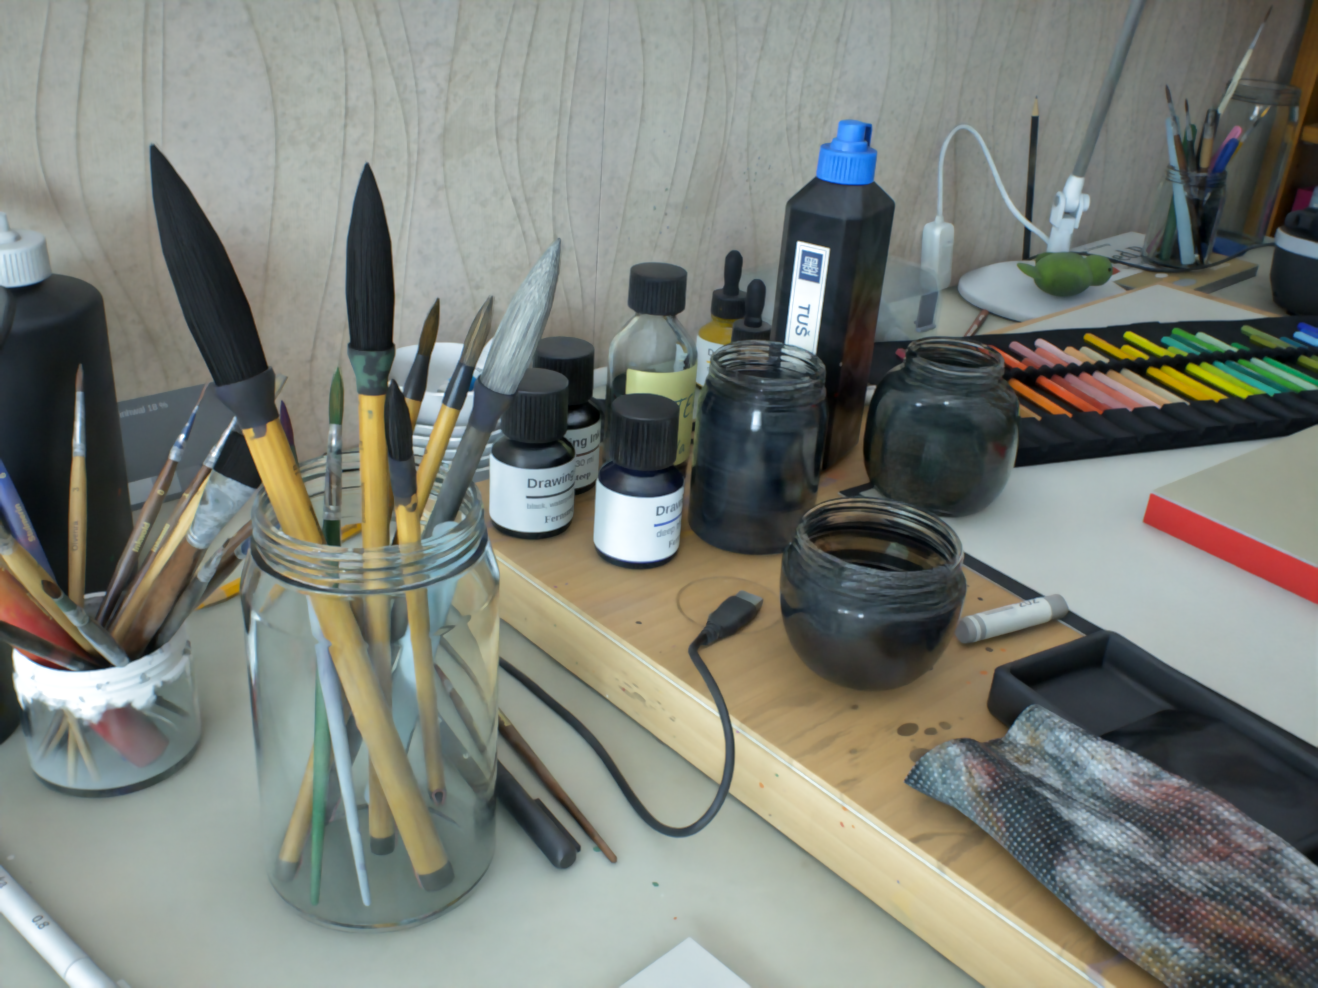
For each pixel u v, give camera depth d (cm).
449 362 79.8
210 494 44.0
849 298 69.3
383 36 75.0
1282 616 62.7
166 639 50.4
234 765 53.7
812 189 68.6
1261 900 41.5
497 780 52.6
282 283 76.5
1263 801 47.6
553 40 83.4
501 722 56.7
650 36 89.0
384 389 41.9
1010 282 118.0
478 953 45.6
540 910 47.6
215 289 39.4
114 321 70.3
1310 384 90.6
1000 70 119.9
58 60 63.3
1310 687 57.2
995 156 124.8
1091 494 73.7
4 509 50.8
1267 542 65.5
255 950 45.0
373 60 75.1
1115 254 134.7
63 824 49.8
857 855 48.9
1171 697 54.1
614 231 93.6
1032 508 71.6
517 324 40.4
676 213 97.3
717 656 56.4
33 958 44.0
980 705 54.6
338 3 72.3
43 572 46.0
